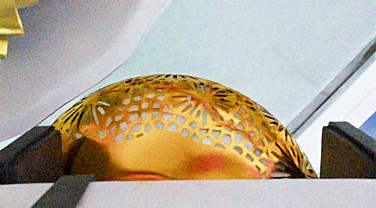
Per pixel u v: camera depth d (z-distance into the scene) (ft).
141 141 0.465
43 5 0.492
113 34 0.465
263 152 0.456
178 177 0.453
